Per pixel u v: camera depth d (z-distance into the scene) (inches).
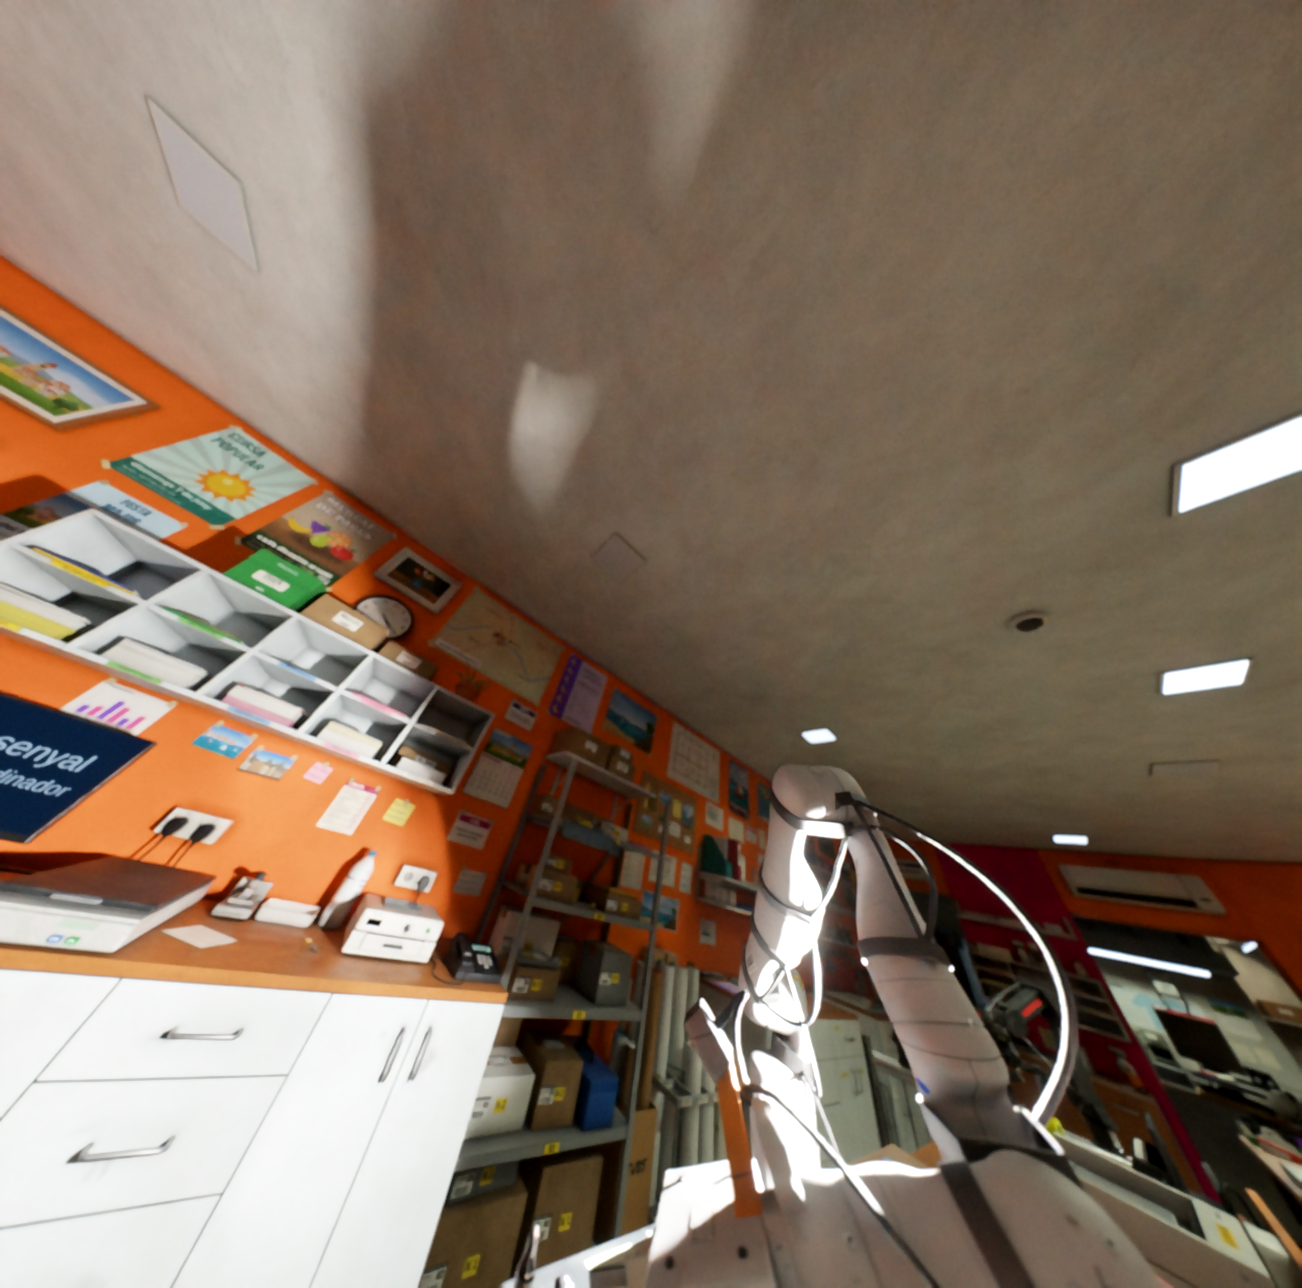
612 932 76.33
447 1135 33.76
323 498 69.20
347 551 68.59
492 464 59.32
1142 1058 103.02
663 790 104.92
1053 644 60.12
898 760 109.62
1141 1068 102.33
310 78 30.51
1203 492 38.15
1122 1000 153.73
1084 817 109.69
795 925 17.08
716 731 126.00
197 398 60.49
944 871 160.68
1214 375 31.49
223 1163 25.30
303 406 58.82
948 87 24.09
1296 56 20.49
